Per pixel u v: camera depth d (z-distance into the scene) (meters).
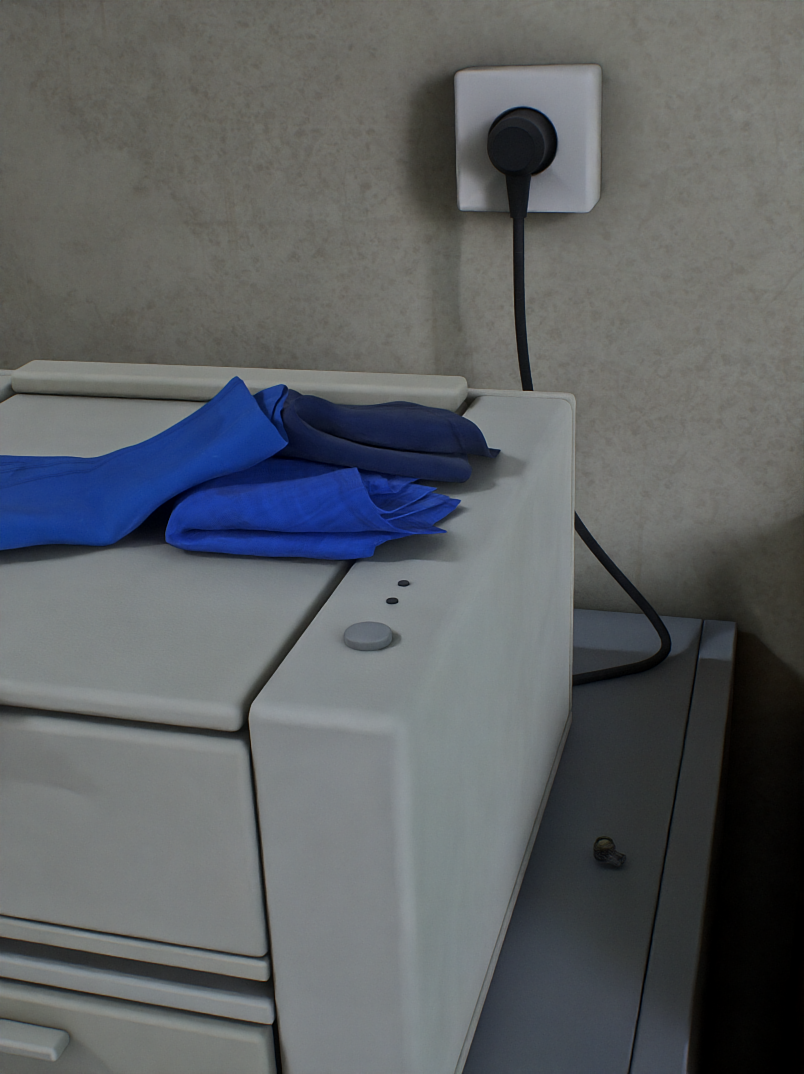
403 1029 0.459
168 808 0.449
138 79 0.878
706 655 0.863
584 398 0.880
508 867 0.611
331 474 0.528
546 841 0.690
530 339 0.875
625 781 0.737
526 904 0.645
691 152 0.805
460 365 0.894
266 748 0.429
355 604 0.488
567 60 0.803
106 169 0.907
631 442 0.883
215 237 0.905
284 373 0.727
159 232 0.914
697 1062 0.736
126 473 0.567
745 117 0.789
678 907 0.638
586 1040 0.561
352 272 0.889
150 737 0.441
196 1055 0.484
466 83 0.783
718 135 0.797
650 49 0.789
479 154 0.797
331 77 0.844
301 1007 0.467
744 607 0.905
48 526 0.543
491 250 0.859
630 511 0.901
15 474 0.613
